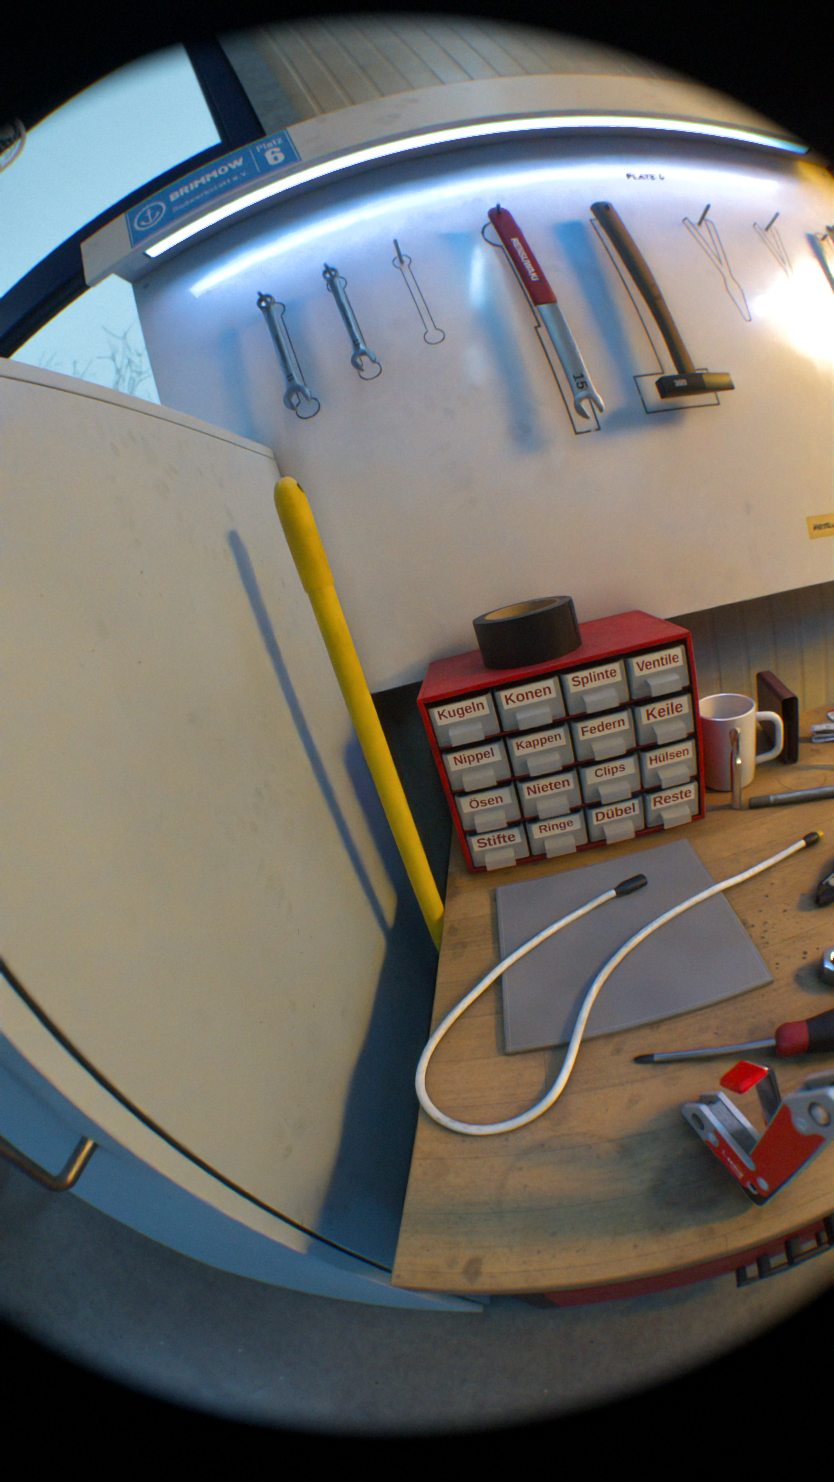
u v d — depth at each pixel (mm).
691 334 412
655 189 321
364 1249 260
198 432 376
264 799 367
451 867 559
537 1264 145
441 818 890
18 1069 139
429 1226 188
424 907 484
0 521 171
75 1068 145
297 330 492
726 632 690
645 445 483
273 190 359
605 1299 327
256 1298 517
